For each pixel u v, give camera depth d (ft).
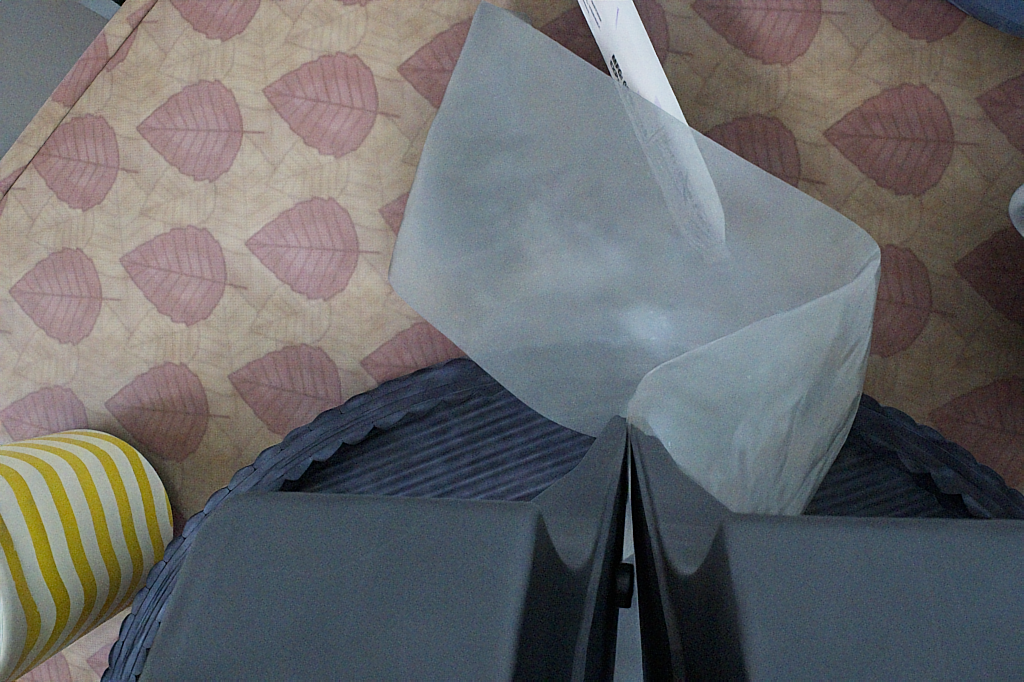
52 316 0.981
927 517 0.737
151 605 0.724
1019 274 0.825
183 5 0.941
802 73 0.848
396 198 0.915
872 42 0.836
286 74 0.927
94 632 0.995
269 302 0.941
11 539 0.681
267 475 0.702
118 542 0.833
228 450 0.957
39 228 0.980
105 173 0.963
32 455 0.805
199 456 0.962
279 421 0.946
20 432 0.996
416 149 0.909
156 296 0.960
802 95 0.849
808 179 0.851
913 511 0.738
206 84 0.941
